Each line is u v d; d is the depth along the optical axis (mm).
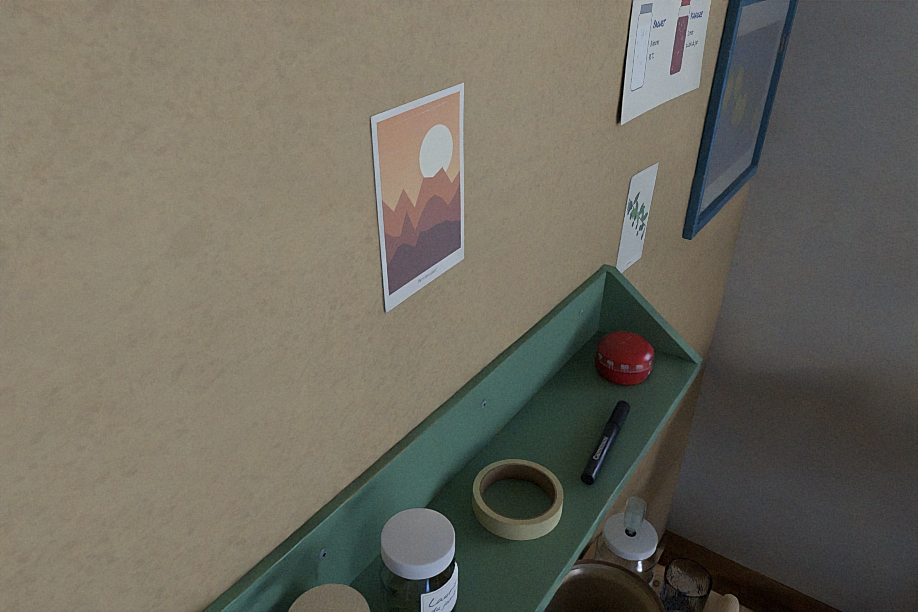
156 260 330
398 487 580
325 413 480
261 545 464
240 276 377
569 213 746
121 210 307
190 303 354
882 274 1538
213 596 438
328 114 397
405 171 474
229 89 336
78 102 277
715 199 1324
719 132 1188
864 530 1809
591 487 662
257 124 356
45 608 335
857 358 1643
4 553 308
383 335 512
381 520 572
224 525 427
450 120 501
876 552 1815
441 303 571
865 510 1785
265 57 348
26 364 291
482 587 559
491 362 686
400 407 565
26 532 315
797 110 1505
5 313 278
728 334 1809
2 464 296
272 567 463
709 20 967
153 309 336
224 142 342
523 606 545
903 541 1760
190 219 339
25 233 275
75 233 292
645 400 787
